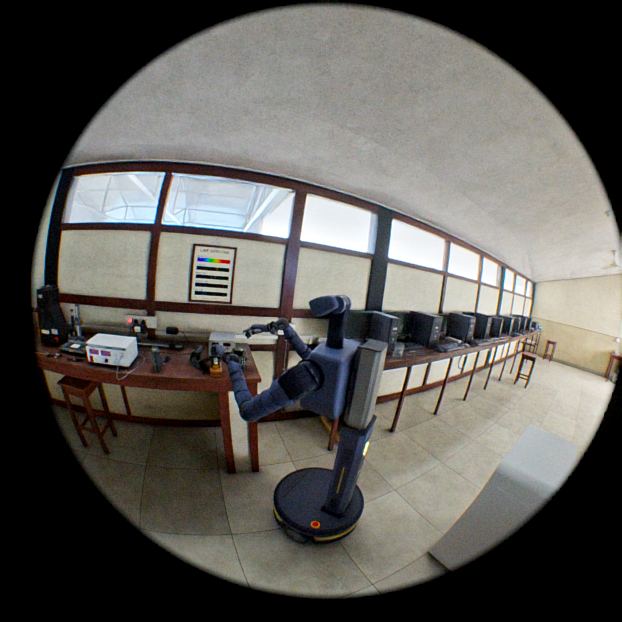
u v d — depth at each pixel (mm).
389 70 683
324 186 1894
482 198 1750
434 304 2863
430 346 2290
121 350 921
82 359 789
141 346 1282
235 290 1769
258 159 1482
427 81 702
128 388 1378
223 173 1539
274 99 909
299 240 1917
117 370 850
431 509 1046
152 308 1455
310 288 2057
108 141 806
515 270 4198
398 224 2991
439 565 540
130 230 1287
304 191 1864
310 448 1747
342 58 638
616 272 2451
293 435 1898
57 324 787
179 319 1590
